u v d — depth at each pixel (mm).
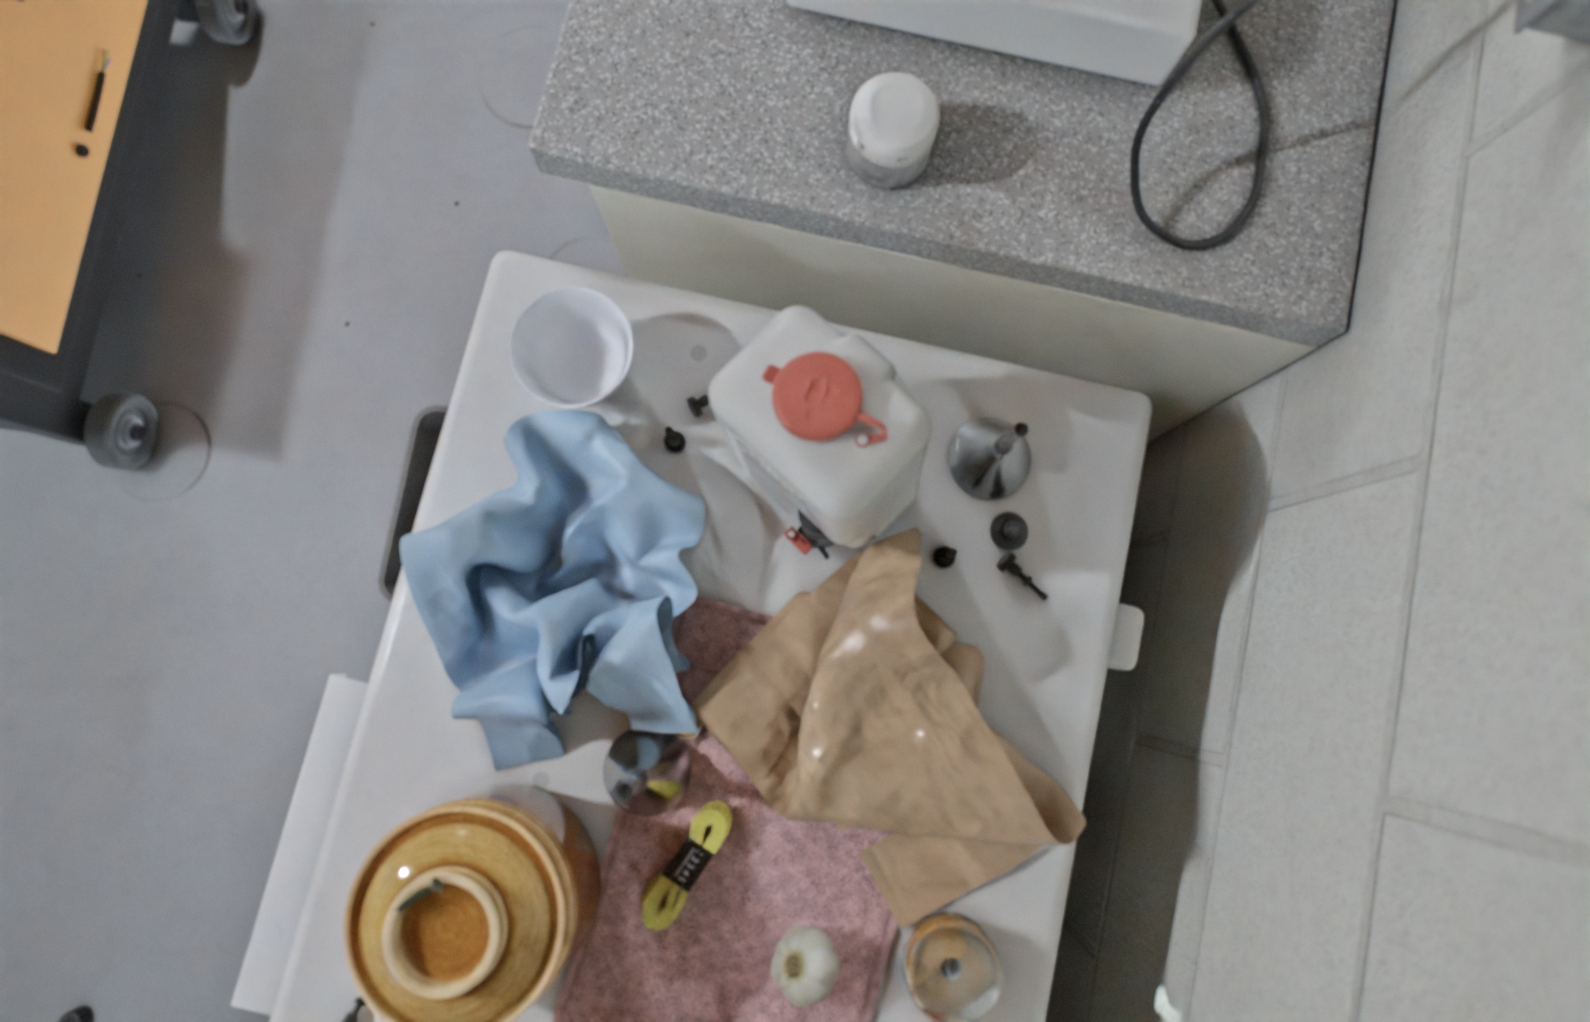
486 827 626
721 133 746
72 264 1433
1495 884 471
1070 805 705
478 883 598
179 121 1718
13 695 1564
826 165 743
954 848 714
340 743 751
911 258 777
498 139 1717
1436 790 526
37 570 1595
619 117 748
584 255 1686
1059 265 733
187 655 1575
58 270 1409
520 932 604
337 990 706
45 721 1558
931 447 771
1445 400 596
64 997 1495
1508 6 623
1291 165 746
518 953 603
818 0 735
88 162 1438
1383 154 739
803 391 585
